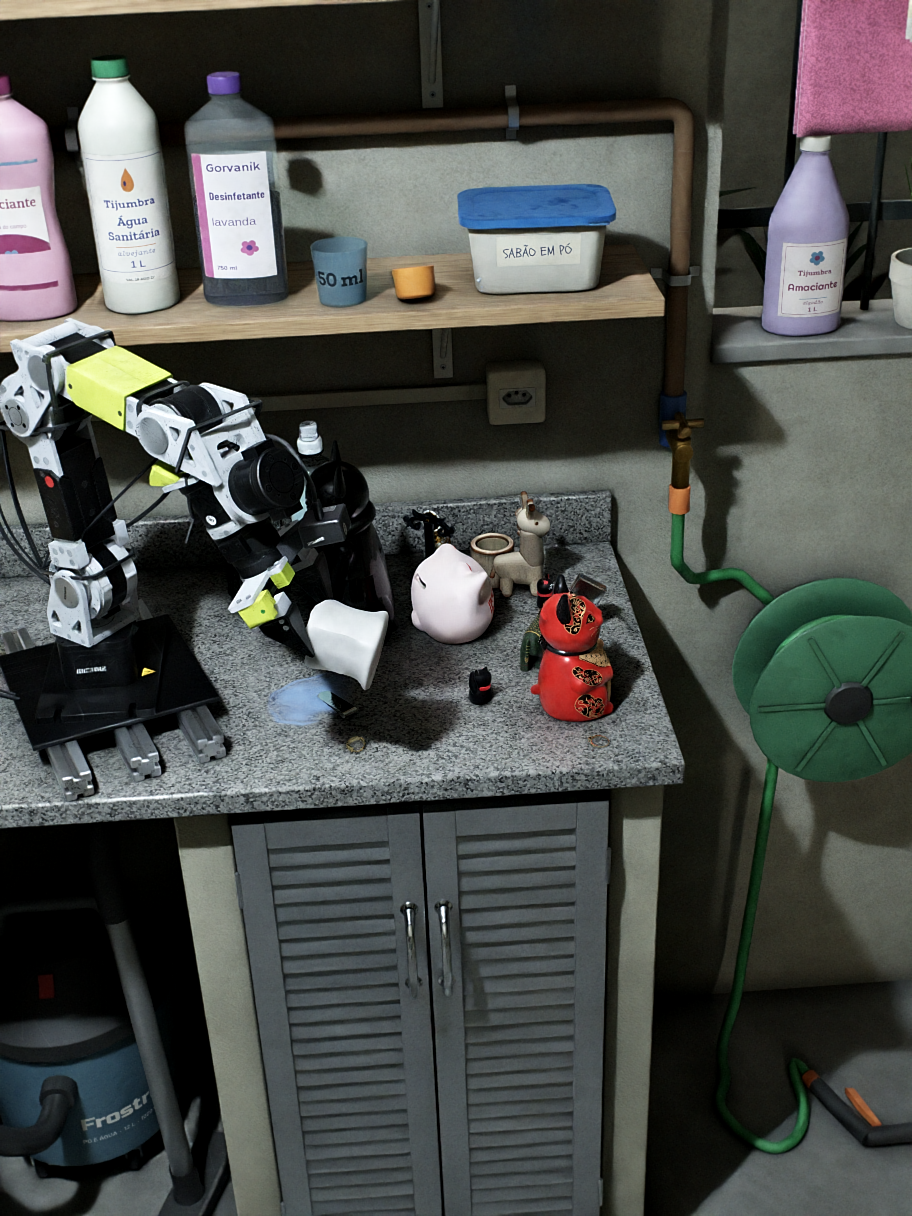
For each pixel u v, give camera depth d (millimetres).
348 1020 1756
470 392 1897
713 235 1825
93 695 1639
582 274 1617
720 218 1917
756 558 2055
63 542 1573
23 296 1594
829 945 2425
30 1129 1924
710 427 1953
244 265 1598
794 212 1830
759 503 2013
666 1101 2272
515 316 1603
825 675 1987
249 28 1673
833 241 1844
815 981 2463
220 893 1660
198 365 1867
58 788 1571
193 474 1389
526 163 1767
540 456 1958
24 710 1635
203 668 1766
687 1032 2391
